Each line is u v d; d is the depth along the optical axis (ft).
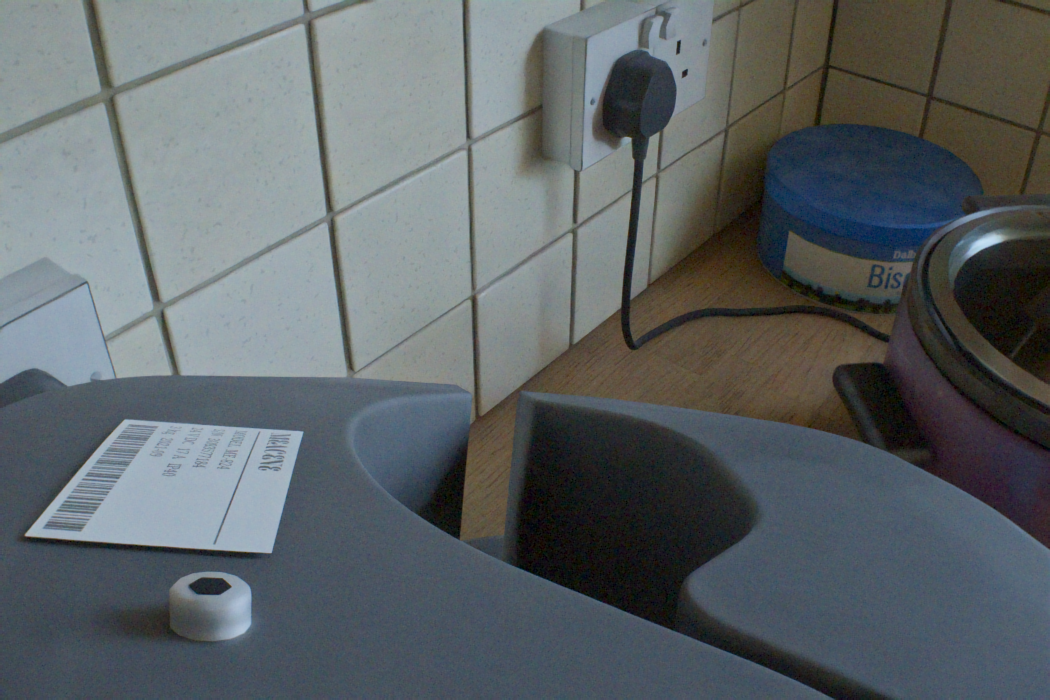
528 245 2.182
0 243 1.216
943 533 0.181
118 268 1.378
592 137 2.013
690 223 2.772
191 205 1.438
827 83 3.131
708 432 0.249
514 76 1.910
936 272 1.791
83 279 1.224
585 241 2.360
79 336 1.245
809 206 2.550
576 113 1.964
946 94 2.892
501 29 1.825
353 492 0.175
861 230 2.495
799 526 0.179
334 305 1.771
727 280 2.764
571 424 0.298
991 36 2.721
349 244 1.735
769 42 2.732
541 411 0.315
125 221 1.357
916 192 2.610
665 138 2.473
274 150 1.522
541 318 2.340
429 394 0.286
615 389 2.398
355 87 1.599
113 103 1.278
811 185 2.629
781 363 2.477
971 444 1.615
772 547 0.168
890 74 2.976
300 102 1.524
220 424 0.207
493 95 1.883
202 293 1.522
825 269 2.612
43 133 1.206
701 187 2.740
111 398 0.220
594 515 0.286
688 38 2.159
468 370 2.187
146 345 1.470
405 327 1.951
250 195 1.519
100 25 1.211
